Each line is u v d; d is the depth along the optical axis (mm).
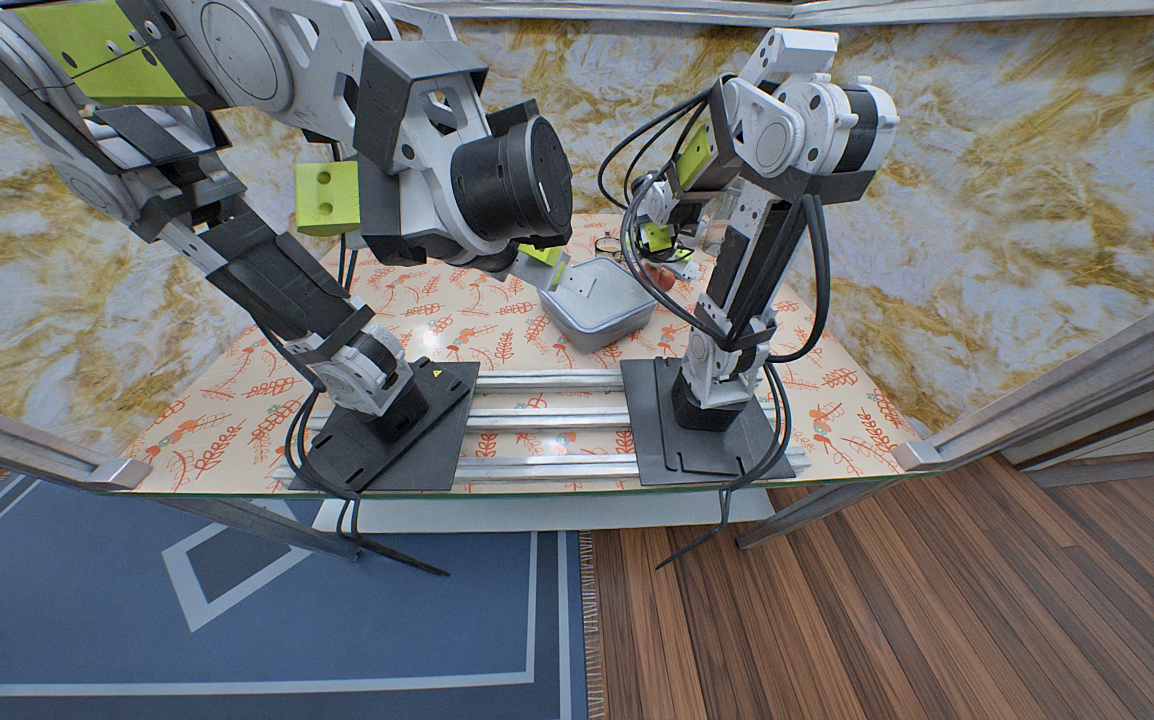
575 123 902
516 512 848
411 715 708
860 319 604
